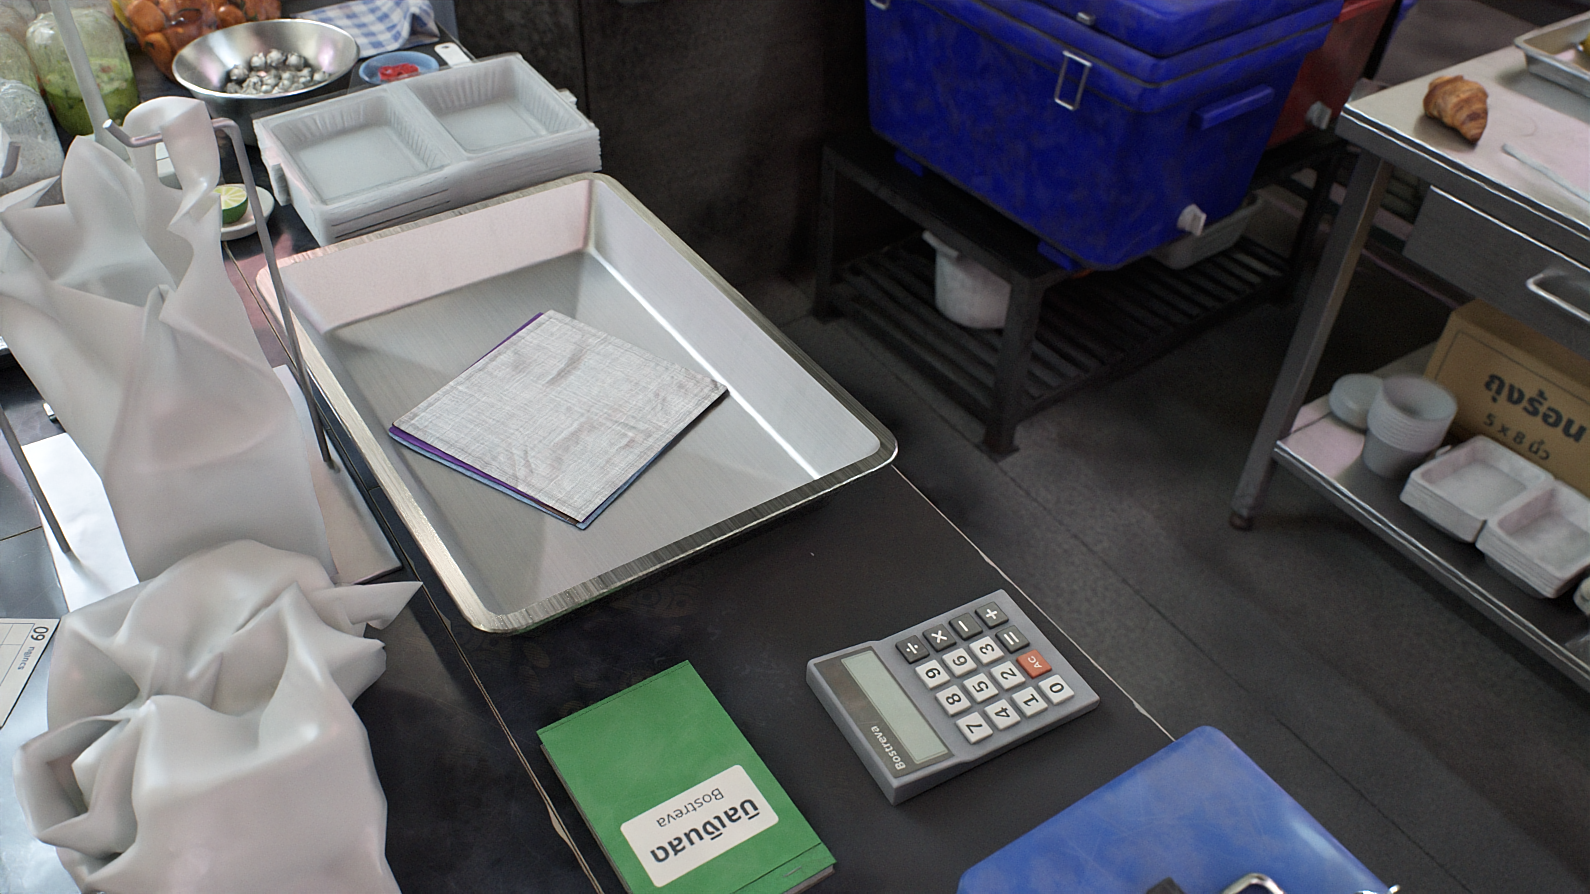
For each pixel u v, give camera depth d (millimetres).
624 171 2320
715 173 2458
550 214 1154
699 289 1060
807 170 2607
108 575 860
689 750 766
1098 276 2684
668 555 818
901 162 2383
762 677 823
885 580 890
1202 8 1743
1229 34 1831
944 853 734
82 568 864
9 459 950
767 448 983
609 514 923
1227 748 683
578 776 749
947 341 2657
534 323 1084
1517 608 1854
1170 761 675
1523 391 2007
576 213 1167
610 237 1155
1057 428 2460
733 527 839
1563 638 1814
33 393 1007
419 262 1102
